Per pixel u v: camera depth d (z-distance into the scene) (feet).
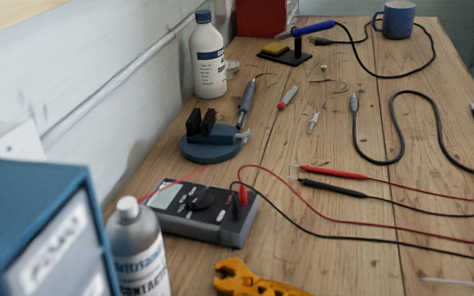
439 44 3.692
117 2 2.150
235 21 4.455
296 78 3.197
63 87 1.778
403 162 2.220
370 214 1.895
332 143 2.399
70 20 1.799
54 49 1.713
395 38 3.816
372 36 3.957
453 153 2.278
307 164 2.176
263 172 2.187
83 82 1.908
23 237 0.739
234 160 2.290
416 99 2.824
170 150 2.405
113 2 2.114
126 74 2.170
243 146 2.406
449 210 1.906
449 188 2.033
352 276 1.616
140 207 1.388
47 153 1.711
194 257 1.722
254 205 1.864
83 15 1.883
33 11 1.457
